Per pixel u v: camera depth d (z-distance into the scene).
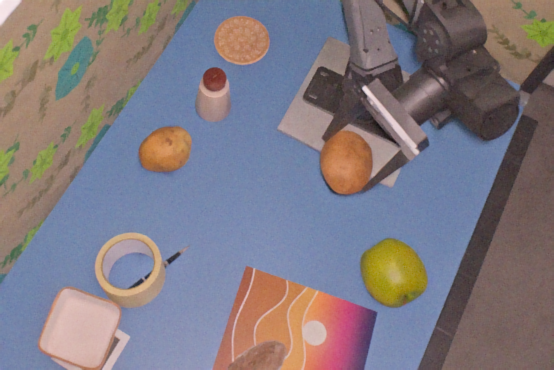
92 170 1.256
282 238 1.211
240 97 1.330
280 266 1.189
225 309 1.155
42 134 1.042
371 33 1.157
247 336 1.136
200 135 1.293
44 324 1.091
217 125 1.303
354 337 1.140
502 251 1.975
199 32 1.392
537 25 1.217
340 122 1.018
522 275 1.946
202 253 1.195
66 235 1.203
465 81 0.931
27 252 1.188
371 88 0.983
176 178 1.254
